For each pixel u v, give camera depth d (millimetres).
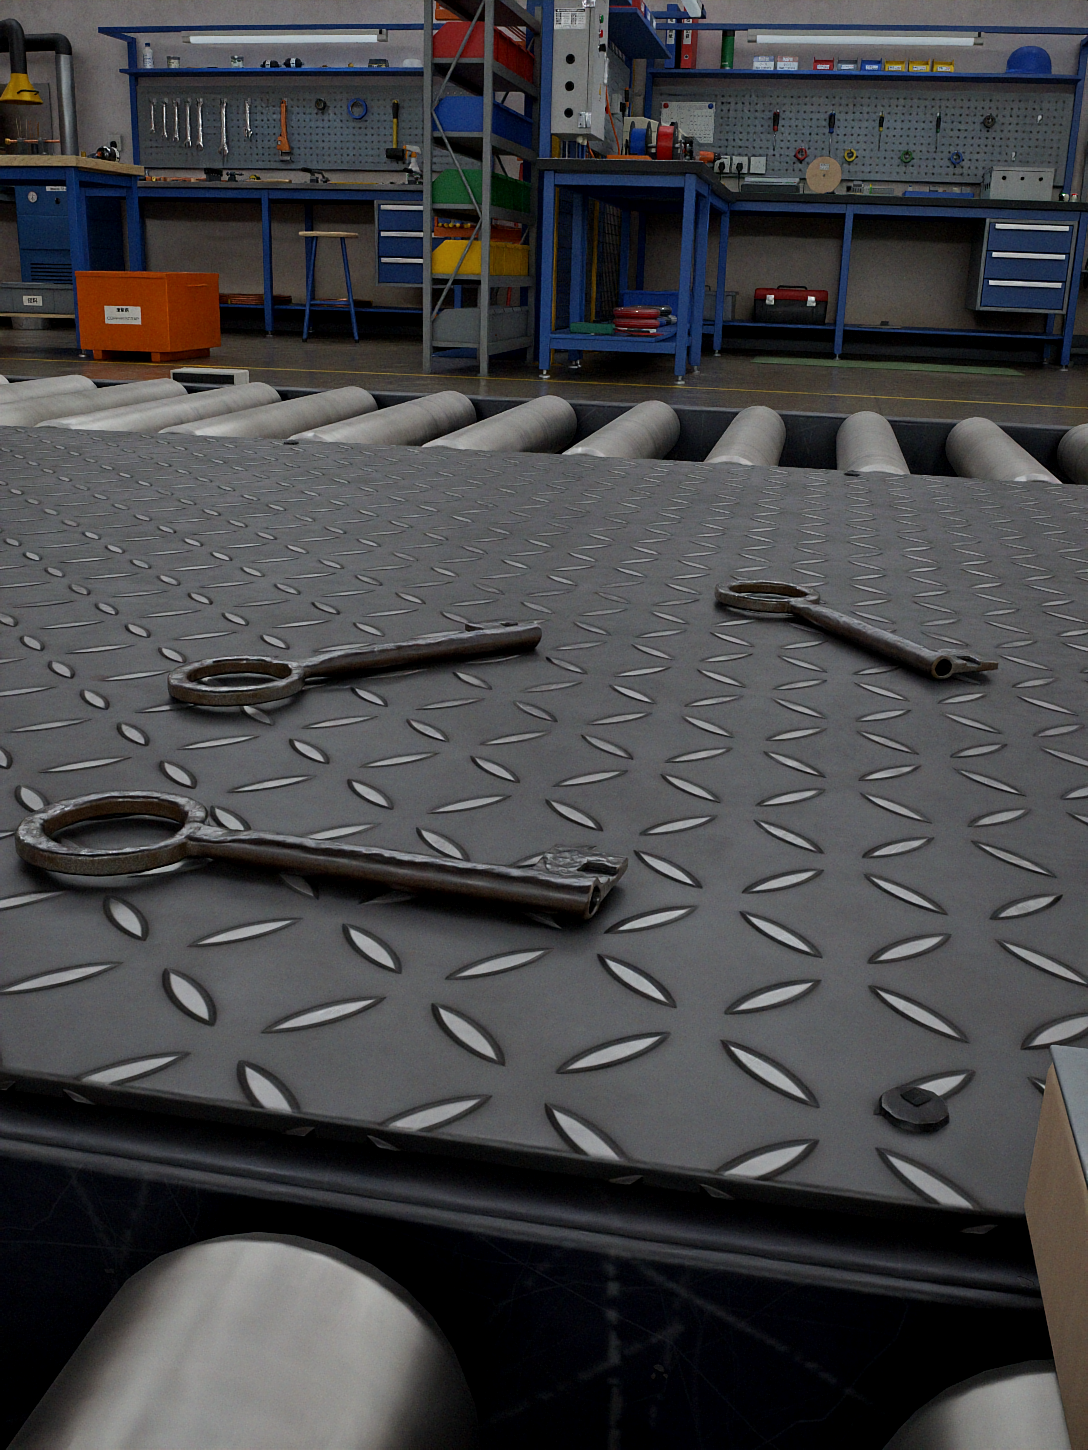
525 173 6019
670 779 373
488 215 5115
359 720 413
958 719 432
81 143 8313
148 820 335
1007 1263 202
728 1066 239
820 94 7404
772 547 697
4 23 7678
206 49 7999
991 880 316
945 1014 258
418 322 8256
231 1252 187
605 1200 214
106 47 8104
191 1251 190
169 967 266
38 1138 225
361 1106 224
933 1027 253
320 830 332
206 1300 178
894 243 7617
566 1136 218
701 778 375
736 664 485
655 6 7472
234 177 7733
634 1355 209
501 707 430
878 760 393
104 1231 222
